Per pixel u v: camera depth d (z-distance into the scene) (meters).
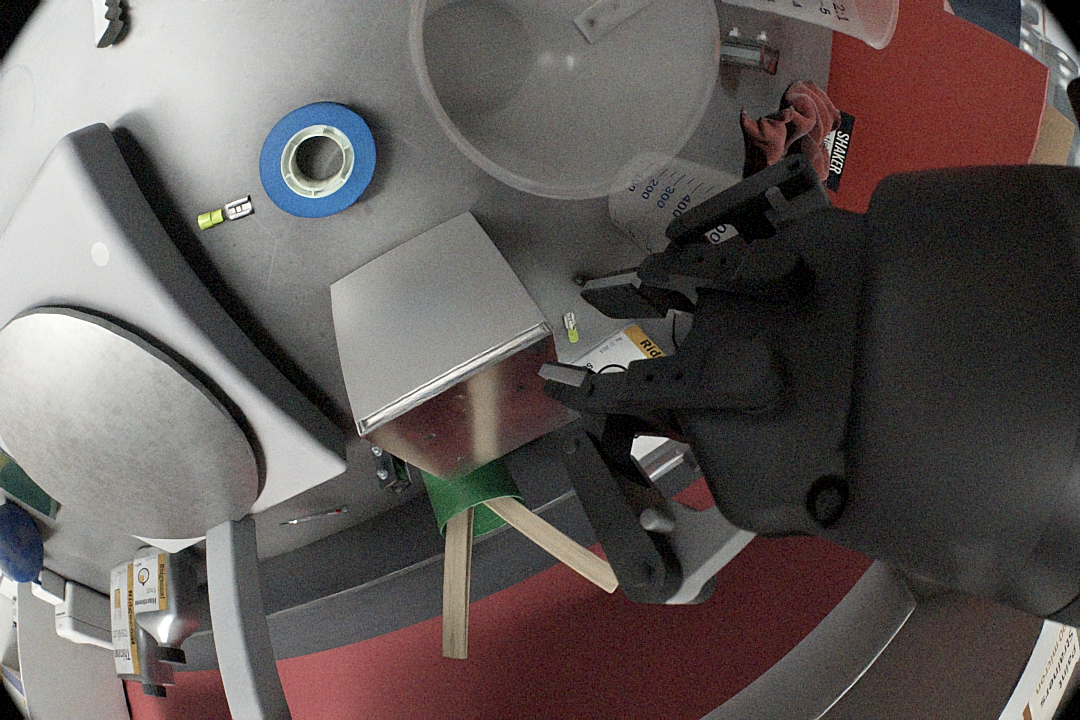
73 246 0.050
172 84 0.064
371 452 0.308
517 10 0.121
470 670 0.290
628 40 0.152
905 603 0.217
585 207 0.233
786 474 0.052
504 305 0.156
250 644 0.136
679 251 0.117
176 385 0.113
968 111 0.097
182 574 0.228
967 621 0.101
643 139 0.210
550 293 0.277
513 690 0.273
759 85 0.202
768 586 0.295
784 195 0.084
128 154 0.069
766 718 0.200
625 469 0.109
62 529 0.119
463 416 0.165
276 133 0.105
